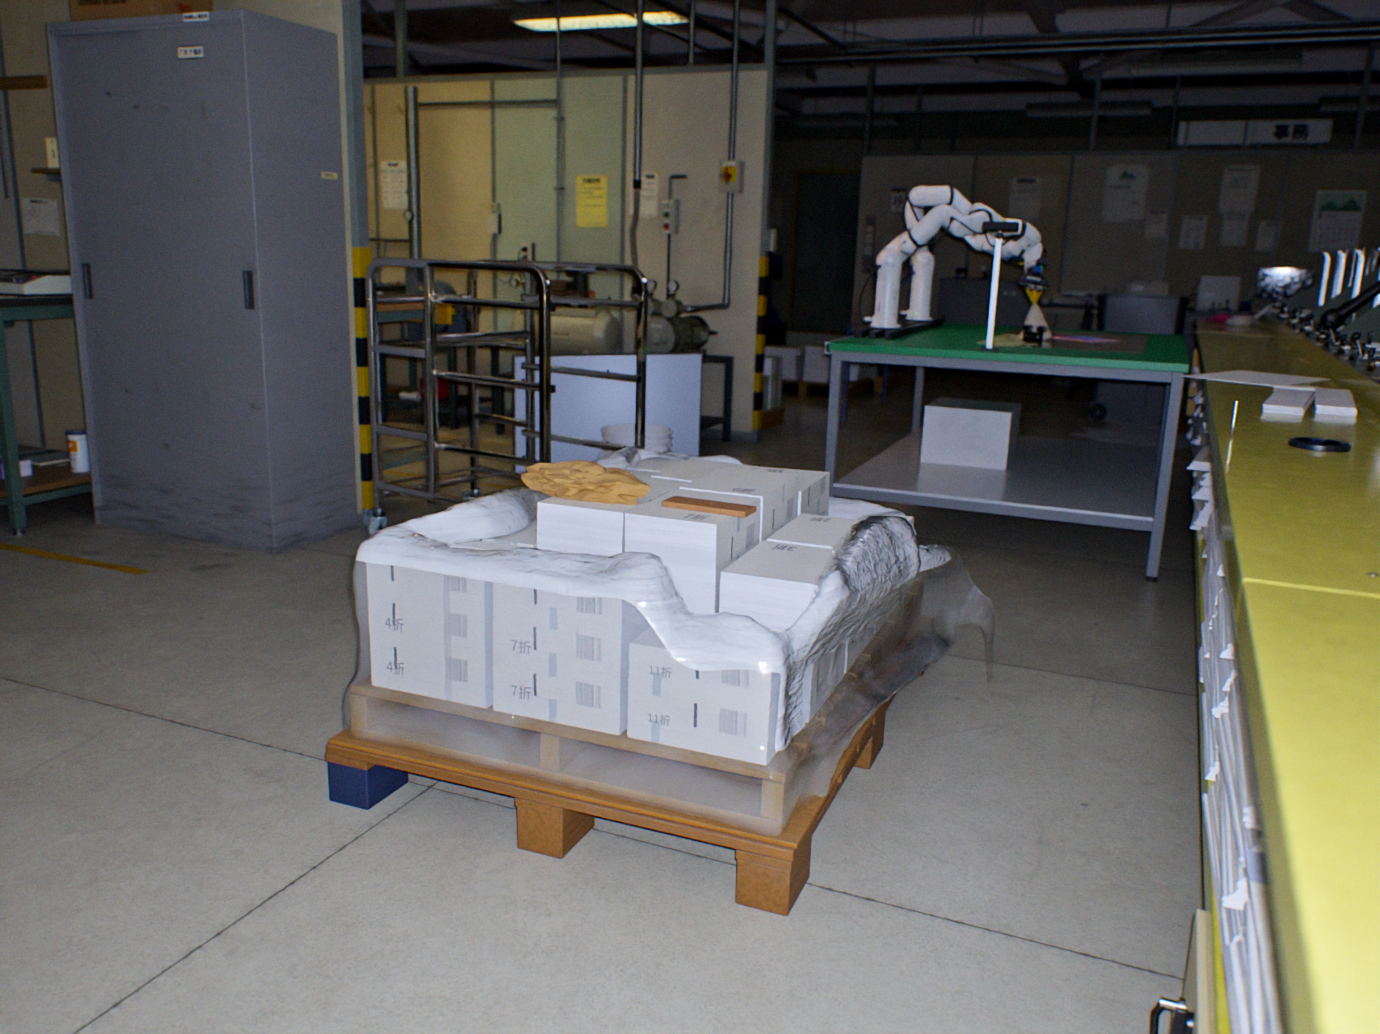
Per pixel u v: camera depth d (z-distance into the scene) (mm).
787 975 1742
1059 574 4011
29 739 2473
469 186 6998
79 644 3051
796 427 7209
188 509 4108
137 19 3725
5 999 1636
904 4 8837
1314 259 9888
